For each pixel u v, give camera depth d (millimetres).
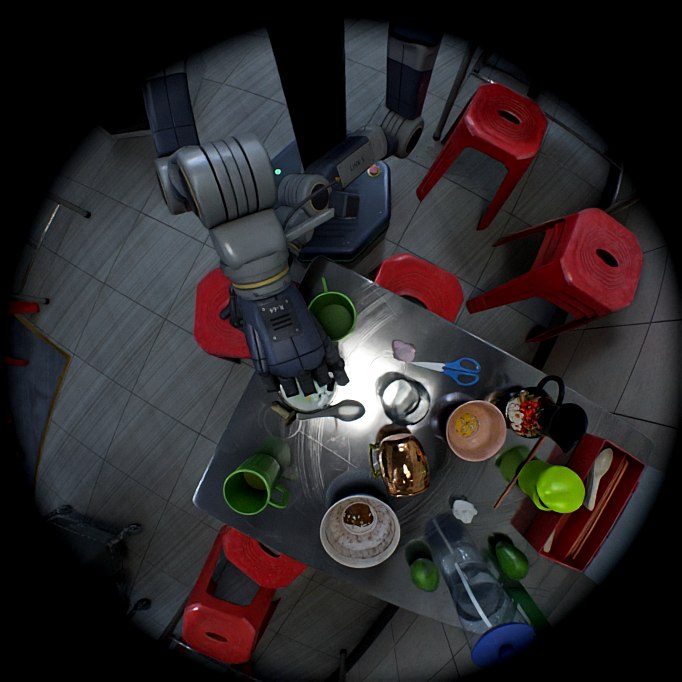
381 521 588
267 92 1336
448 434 570
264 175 228
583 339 1056
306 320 313
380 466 543
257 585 1378
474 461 542
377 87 1324
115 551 1234
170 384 1370
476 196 1325
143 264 1363
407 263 891
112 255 1366
